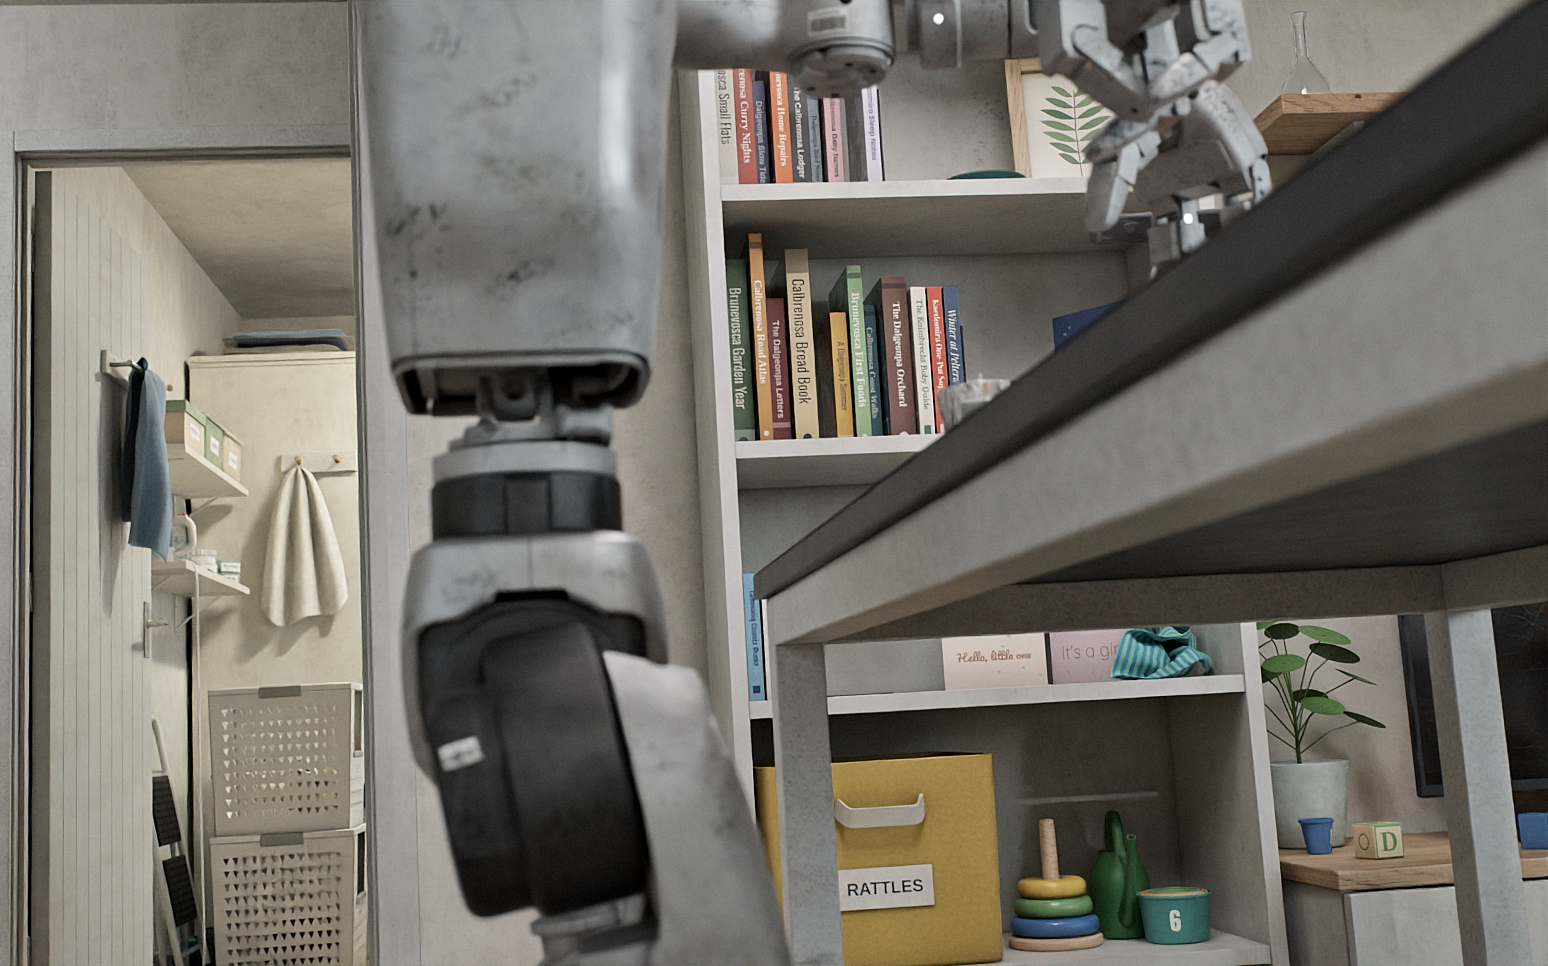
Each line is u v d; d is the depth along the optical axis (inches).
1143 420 24.44
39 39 161.18
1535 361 14.86
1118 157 41.42
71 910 159.40
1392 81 101.14
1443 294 16.26
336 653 234.18
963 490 34.97
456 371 33.47
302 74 163.20
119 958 173.39
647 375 32.36
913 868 79.65
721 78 86.94
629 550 30.24
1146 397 24.28
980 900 79.87
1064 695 81.05
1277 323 19.92
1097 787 91.82
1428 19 101.98
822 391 91.01
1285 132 95.59
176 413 197.80
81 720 164.78
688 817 25.65
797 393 85.87
